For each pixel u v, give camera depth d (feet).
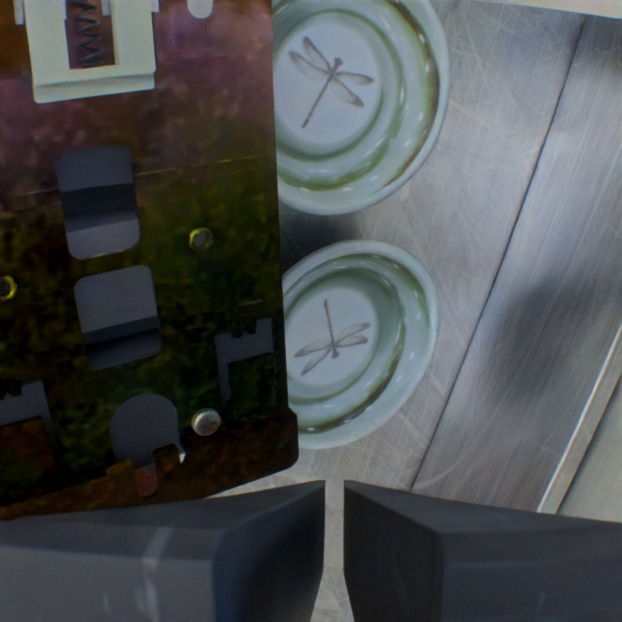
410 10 0.786
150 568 0.190
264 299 0.544
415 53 0.828
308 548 0.353
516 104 1.008
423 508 0.275
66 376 0.484
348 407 1.001
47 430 0.497
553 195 1.039
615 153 0.951
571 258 0.998
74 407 0.496
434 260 1.040
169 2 0.407
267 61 0.472
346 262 0.904
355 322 0.966
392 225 0.974
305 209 0.799
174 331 0.513
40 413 0.489
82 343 0.481
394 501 0.305
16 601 0.195
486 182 1.035
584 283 0.974
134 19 0.401
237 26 0.435
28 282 0.445
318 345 0.947
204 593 0.191
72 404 0.495
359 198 0.835
